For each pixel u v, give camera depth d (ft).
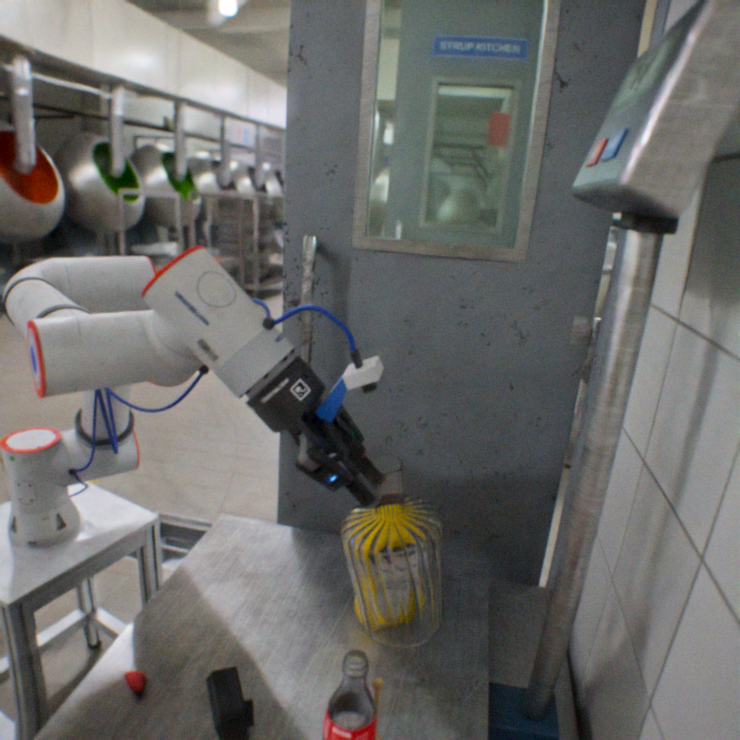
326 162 3.069
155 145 24.027
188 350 1.799
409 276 3.178
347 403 3.482
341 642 2.353
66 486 3.671
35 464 3.391
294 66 2.948
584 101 2.768
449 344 3.258
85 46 16.382
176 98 23.106
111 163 19.932
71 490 4.207
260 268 20.835
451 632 2.456
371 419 3.487
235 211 20.124
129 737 1.822
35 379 1.768
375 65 2.879
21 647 3.117
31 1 14.362
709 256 1.728
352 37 2.858
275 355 1.719
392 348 3.324
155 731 1.855
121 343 1.789
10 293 2.454
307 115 3.013
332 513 3.740
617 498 2.387
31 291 2.267
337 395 1.773
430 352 3.292
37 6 14.531
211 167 30.449
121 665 2.116
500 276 3.095
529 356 3.201
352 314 3.302
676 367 1.913
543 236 2.996
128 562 6.087
